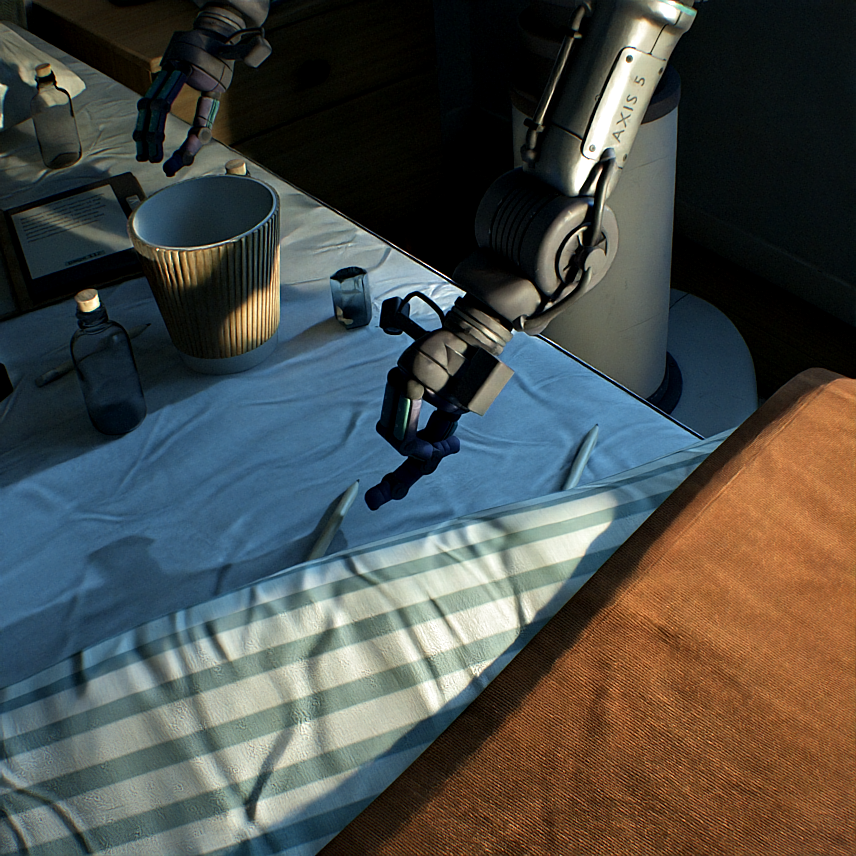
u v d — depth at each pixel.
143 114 0.870
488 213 0.685
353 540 0.725
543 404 0.809
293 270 0.952
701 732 0.510
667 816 0.482
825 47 1.605
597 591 0.555
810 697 0.520
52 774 0.507
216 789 0.504
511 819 0.485
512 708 0.523
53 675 0.539
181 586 0.704
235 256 0.784
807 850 0.464
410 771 0.505
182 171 1.093
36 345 0.899
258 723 0.519
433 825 0.485
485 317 0.681
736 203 1.892
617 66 0.633
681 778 0.495
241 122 1.519
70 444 0.807
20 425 0.826
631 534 0.579
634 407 0.808
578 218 0.658
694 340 1.346
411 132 1.710
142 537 0.736
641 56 0.635
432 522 0.732
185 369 0.863
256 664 0.529
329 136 1.621
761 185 1.831
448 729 0.518
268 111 1.538
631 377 1.211
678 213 1.991
